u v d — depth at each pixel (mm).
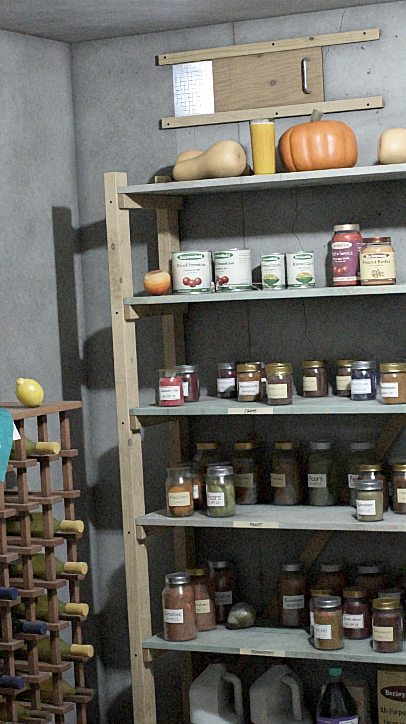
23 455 3920
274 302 4482
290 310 4462
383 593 4161
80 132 4719
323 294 4020
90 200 4720
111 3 4064
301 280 4286
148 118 4616
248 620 4393
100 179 4700
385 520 4048
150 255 4645
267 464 4528
